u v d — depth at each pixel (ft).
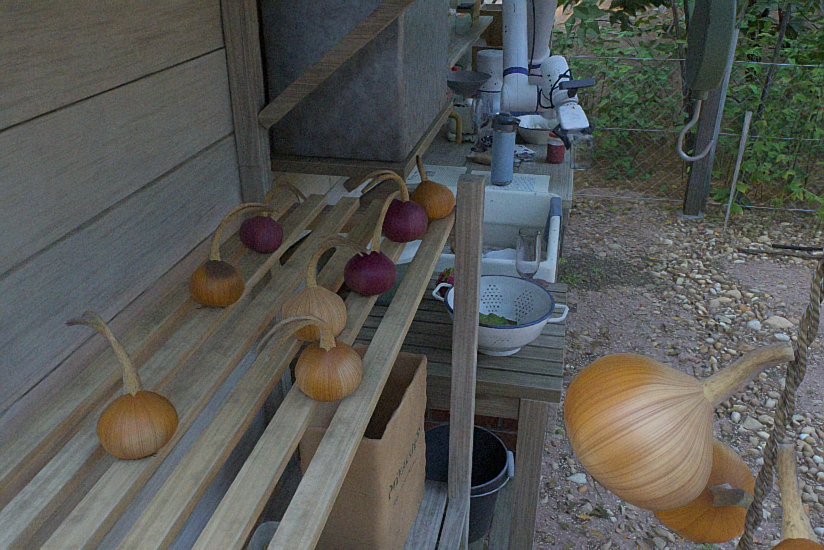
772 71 14.400
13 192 2.571
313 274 2.861
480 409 5.212
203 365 2.772
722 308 11.794
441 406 5.273
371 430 5.007
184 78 3.640
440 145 10.132
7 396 2.635
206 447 2.348
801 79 14.608
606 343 10.817
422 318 5.828
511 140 8.373
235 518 2.073
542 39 10.486
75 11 2.797
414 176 8.879
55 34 2.701
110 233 3.156
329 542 4.334
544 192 8.211
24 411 2.739
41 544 2.907
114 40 3.054
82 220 2.962
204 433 2.411
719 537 1.462
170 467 3.883
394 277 3.231
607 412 1.102
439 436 6.811
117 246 3.216
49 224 2.771
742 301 12.091
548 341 5.520
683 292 12.340
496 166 8.519
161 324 3.059
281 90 4.526
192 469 2.255
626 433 1.083
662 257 13.535
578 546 7.351
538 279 6.297
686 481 1.083
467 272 4.321
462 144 10.178
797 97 13.373
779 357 1.104
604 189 16.845
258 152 4.258
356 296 3.271
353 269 3.193
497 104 11.332
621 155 18.141
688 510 1.460
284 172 5.094
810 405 9.454
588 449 1.121
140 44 3.240
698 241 14.167
